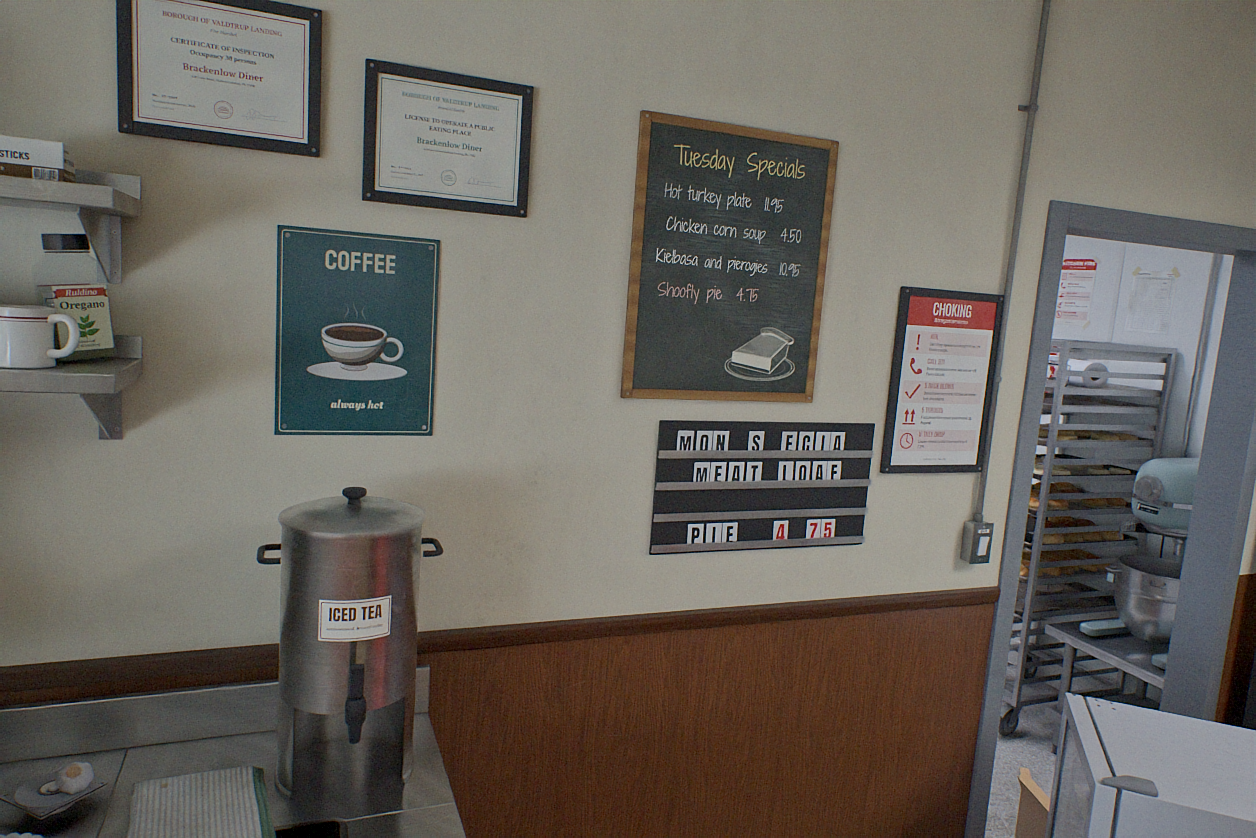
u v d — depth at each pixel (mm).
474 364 1779
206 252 1564
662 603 2034
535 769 1975
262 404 1639
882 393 2182
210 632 1666
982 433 2306
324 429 1683
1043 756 3653
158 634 1632
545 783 1990
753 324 1998
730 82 1897
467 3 1667
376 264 1672
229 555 1658
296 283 1624
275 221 1599
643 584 2007
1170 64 2376
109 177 1485
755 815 2235
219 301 1584
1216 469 2822
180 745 1627
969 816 2521
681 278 1912
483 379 1791
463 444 1796
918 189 2128
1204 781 1881
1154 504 3291
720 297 1955
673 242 1891
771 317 2013
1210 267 3673
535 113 1748
